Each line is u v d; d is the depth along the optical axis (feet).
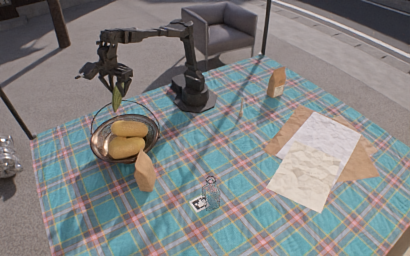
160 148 3.373
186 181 2.980
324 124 3.687
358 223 2.479
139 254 2.300
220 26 9.924
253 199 2.786
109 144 2.878
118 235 2.445
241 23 9.598
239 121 3.763
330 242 2.345
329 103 4.095
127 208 2.694
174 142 3.454
